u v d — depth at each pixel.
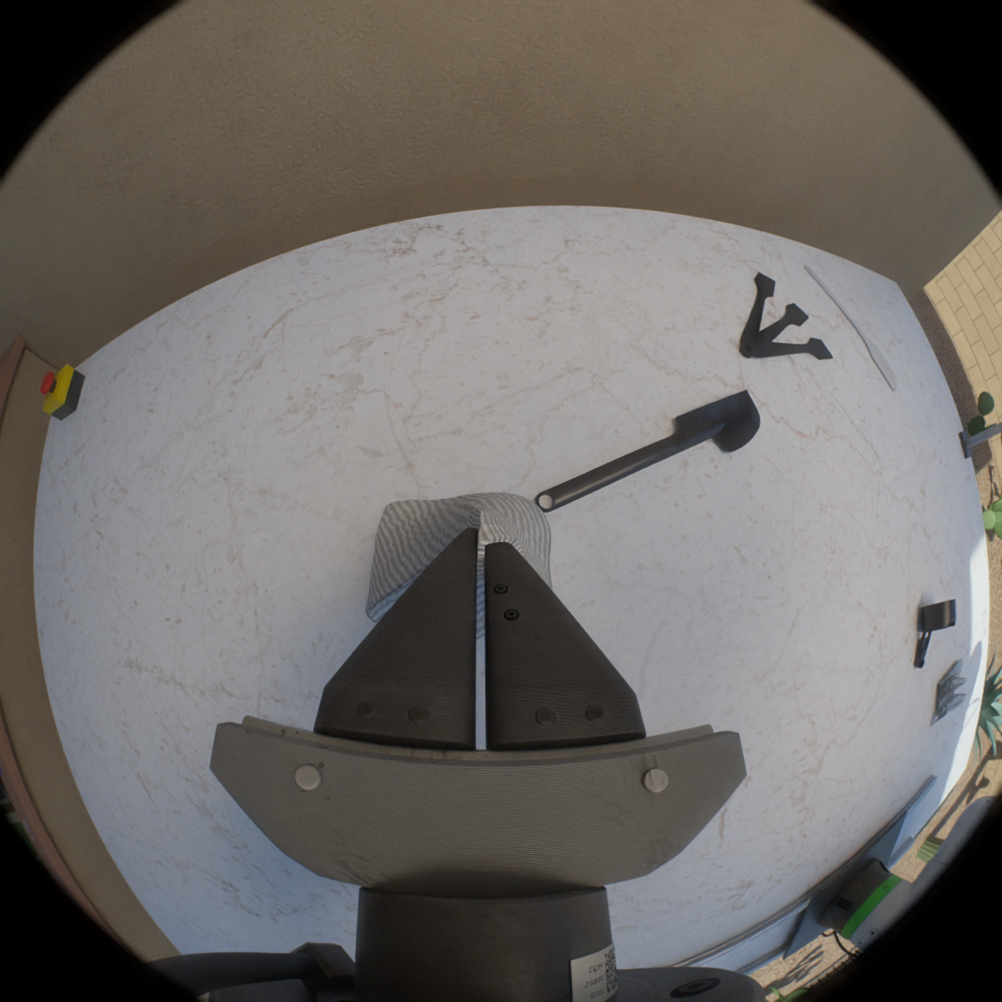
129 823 0.200
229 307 0.370
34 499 0.440
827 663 0.278
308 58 0.222
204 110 0.225
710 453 0.328
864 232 0.565
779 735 0.263
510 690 0.084
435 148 0.470
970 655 0.250
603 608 0.297
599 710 0.078
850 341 0.377
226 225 0.477
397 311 0.360
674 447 0.320
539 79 0.344
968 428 1.311
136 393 0.345
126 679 0.263
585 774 0.060
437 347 0.349
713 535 0.311
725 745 0.063
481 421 0.332
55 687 0.240
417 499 0.316
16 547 0.356
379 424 0.331
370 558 0.305
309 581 0.299
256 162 0.378
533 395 0.338
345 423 0.331
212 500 0.314
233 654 0.281
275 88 0.253
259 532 0.308
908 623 0.281
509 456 0.325
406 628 0.099
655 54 0.265
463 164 0.517
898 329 0.402
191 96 0.185
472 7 0.194
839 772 0.240
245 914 0.185
